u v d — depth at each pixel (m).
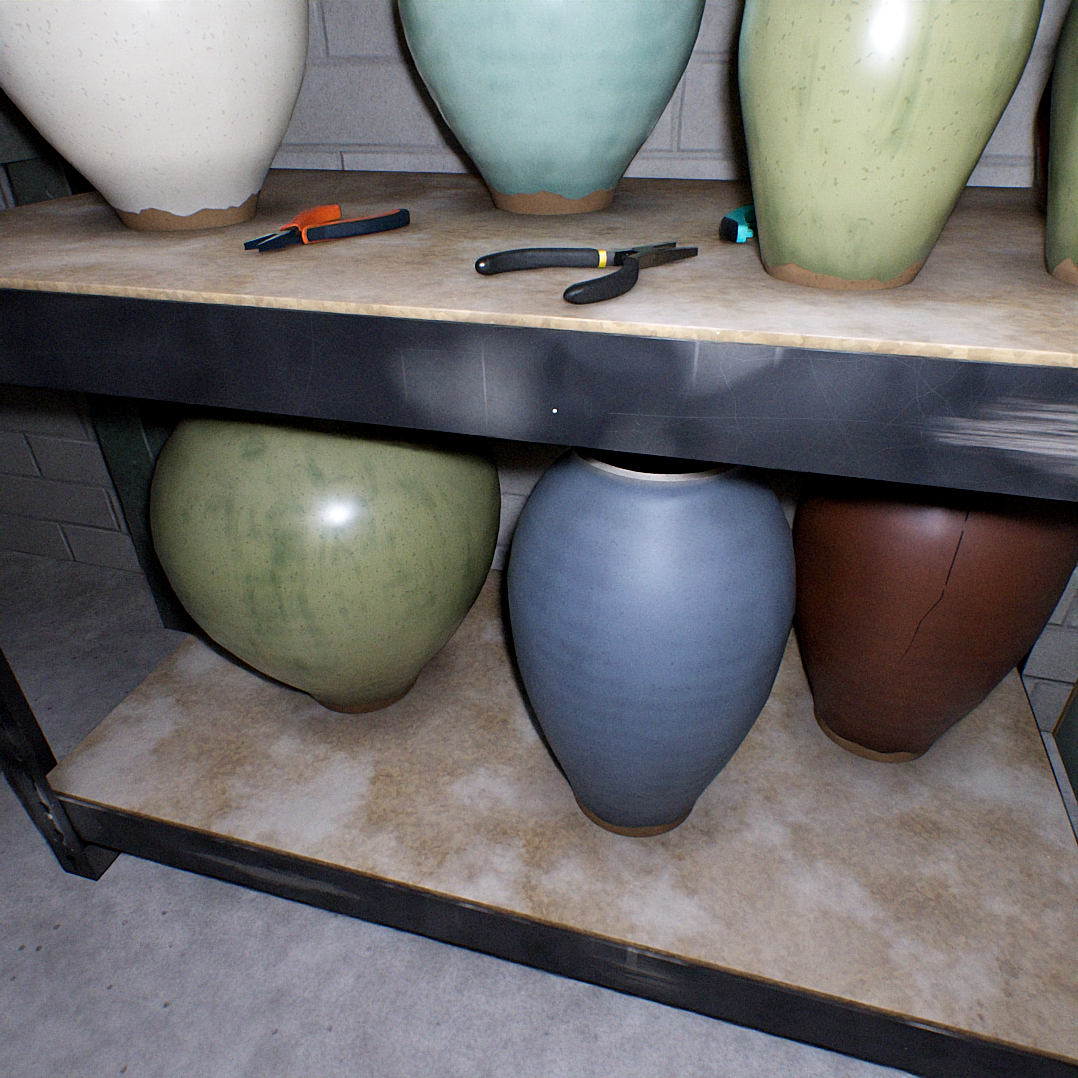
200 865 0.689
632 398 0.351
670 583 0.468
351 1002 0.657
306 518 0.568
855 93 0.318
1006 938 0.574
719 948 0.570
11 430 1.119
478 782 0.702
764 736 0.744
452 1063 0.616
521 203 0.556
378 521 0.583
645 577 0.470
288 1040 0.632
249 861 0.662
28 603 1.140
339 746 0.740
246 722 0.768
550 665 0.524
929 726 0.661
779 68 0.333
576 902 0.602
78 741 0.910
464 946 0.697
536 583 0.513
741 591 0.478
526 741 0.743
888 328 0.326
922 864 0.626
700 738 0.527
